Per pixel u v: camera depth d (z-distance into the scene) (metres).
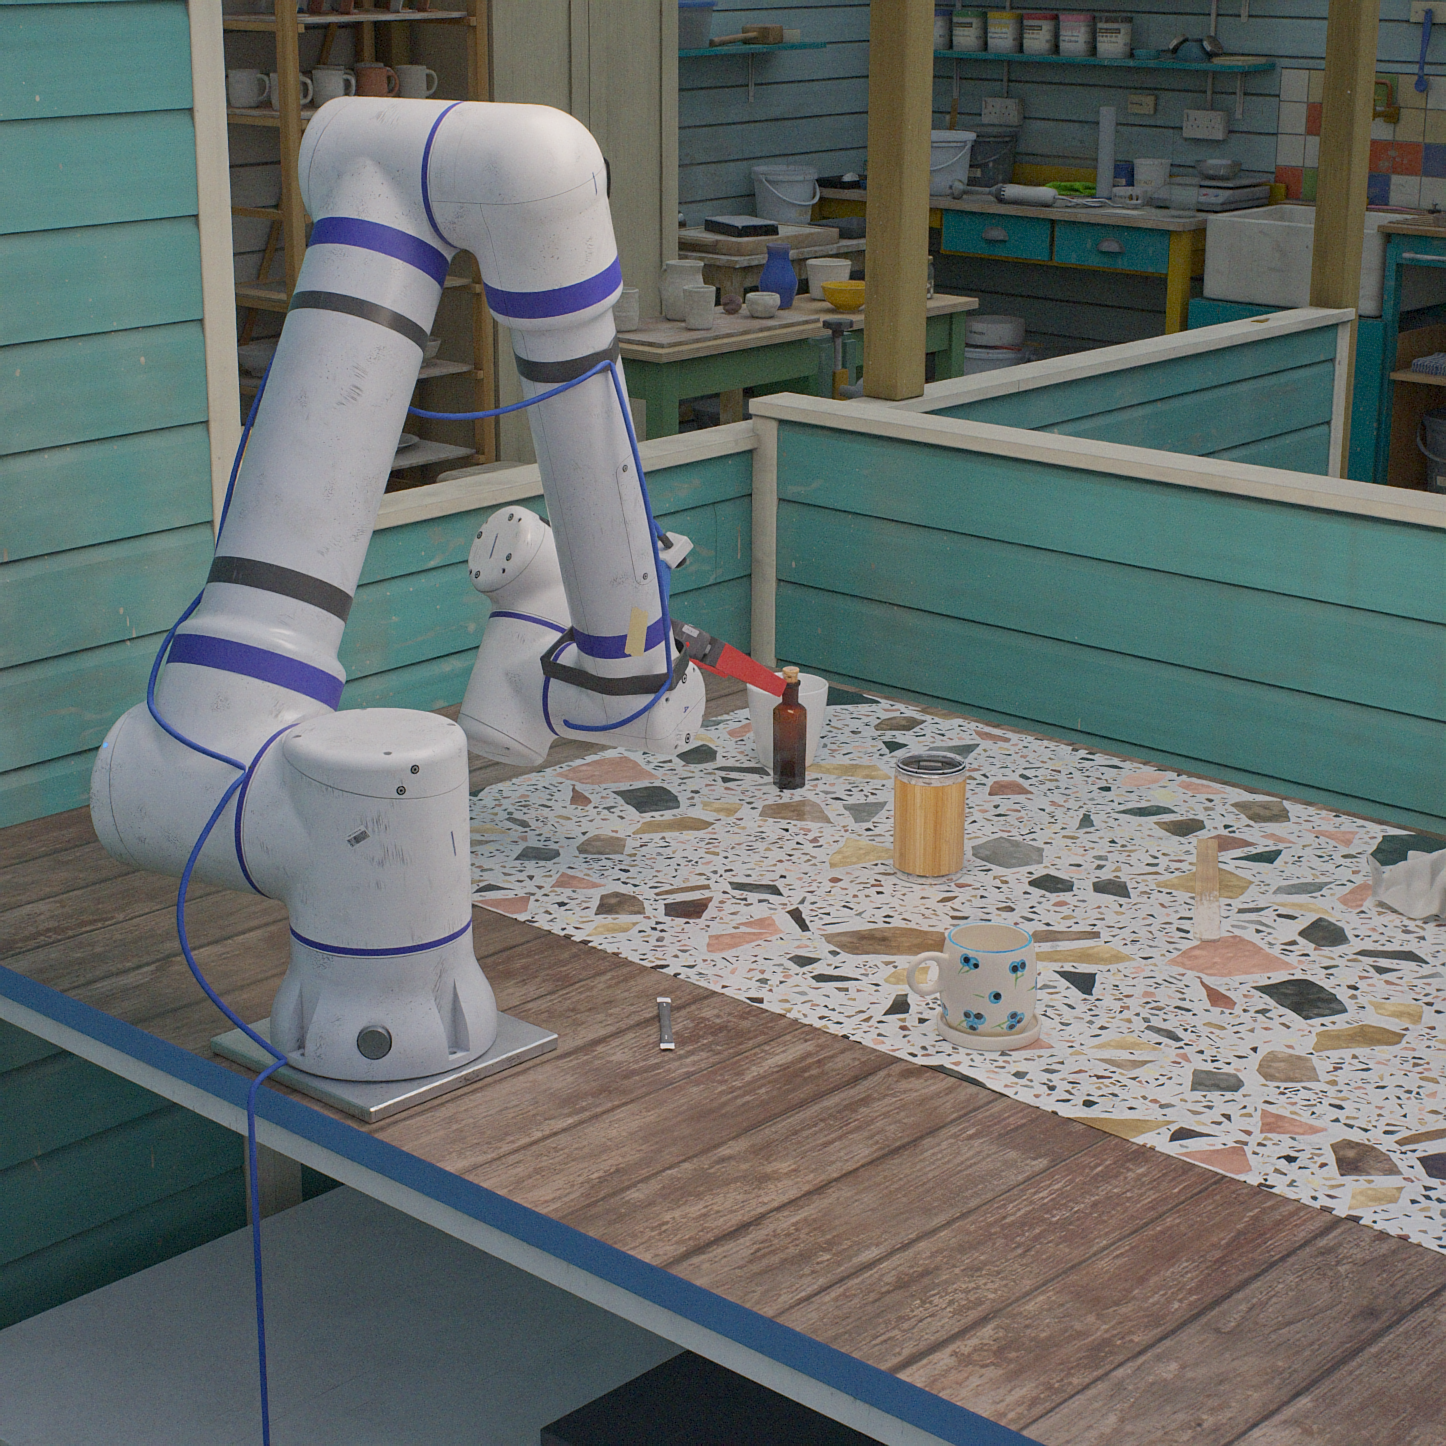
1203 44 8.588
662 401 6.254
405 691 3.529
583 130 2.466
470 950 2.388
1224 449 4.944
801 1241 2.084
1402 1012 2.514
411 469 8.052
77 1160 3.274
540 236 2.453
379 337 2.470
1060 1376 1.895
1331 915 2.753
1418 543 3.271
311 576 2.430
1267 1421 1.840
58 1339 3.101
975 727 3.373
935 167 8.861
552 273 2.473
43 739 3.119
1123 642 3.588
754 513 3.974
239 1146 3.465
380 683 3.496
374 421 2.468
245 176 7.512
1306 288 8.020
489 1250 2.199
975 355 8.910
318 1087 2.319
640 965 2.621
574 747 3.292
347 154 2.507
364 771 2.270
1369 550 3.317
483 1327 3.130
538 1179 2.183
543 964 2.623
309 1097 2.330
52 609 3.094
